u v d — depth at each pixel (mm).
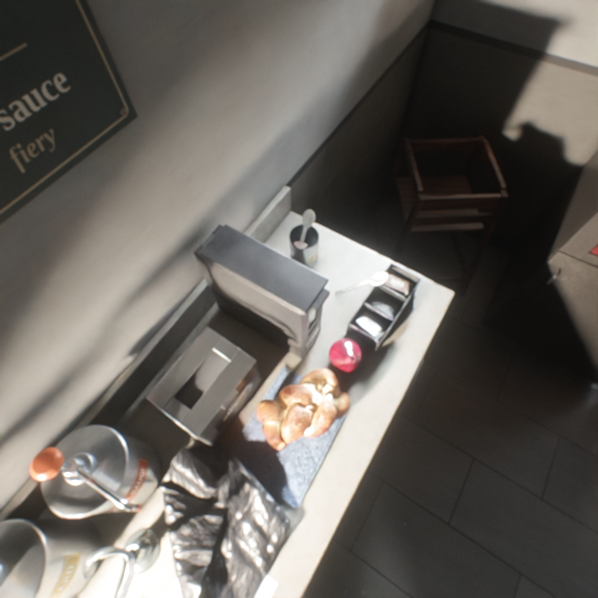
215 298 955
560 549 1521
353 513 1587
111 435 686
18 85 402
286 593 728
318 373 875
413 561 1506
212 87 665
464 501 1603
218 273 797
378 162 1889
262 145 895
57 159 474
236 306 910
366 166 1738
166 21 529
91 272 627
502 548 1523
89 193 553
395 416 1773
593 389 1823
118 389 821
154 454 822
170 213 728
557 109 1516
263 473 825
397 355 954
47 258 544
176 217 749
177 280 857
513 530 1552
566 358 1722
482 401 1800
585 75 1389
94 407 802
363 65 1175
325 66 973
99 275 646
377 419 880
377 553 1520
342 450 849
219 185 823
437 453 1694
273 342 974
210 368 793
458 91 1671
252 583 733
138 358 852
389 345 966
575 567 1494
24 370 604
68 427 769
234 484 781
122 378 831
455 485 1632
